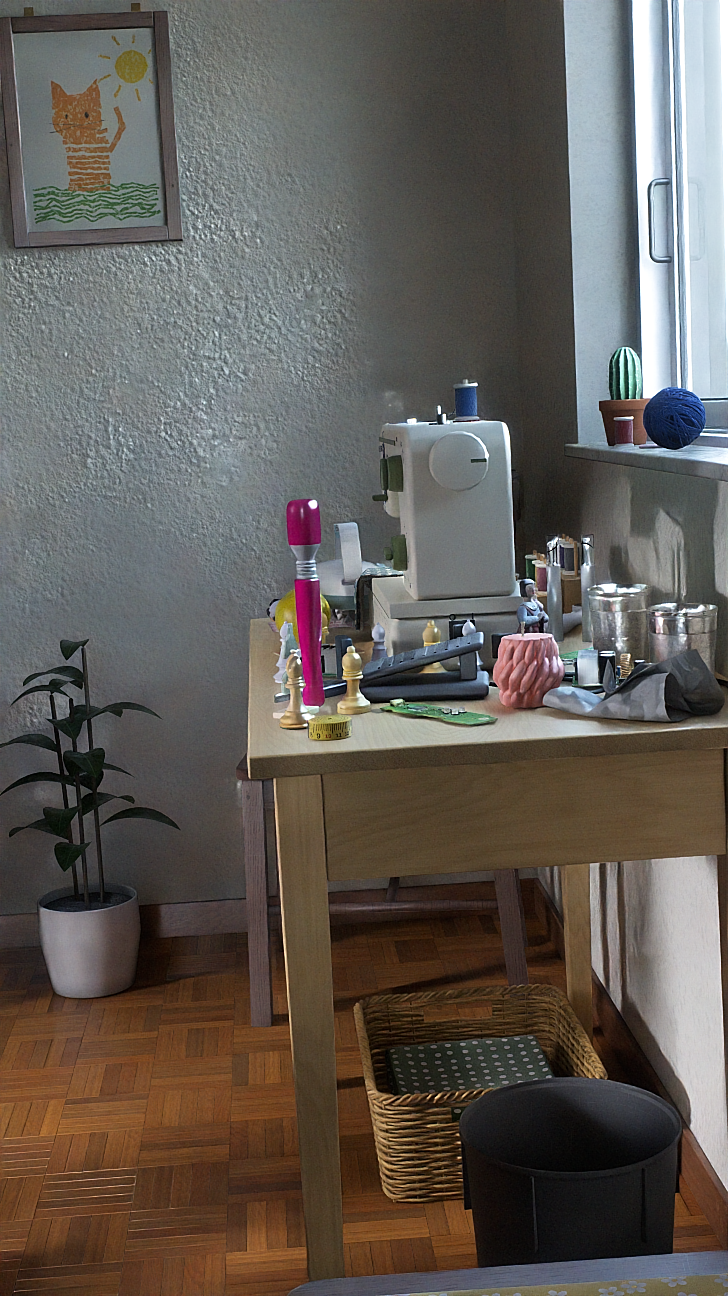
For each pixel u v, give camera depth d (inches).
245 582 129.00
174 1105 100.21
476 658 69.00
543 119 111.35
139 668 129.46
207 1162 92.38
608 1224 66.83
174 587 128.72
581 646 81.09
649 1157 73.23
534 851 61.93
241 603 129.21
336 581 90.47
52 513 127.35
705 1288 40.25
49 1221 86.57
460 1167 85.88
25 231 123.40
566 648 80.72
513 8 120.44
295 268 125.84
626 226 104.37
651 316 103.89
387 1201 86.77
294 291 126.07
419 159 125.24
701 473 73.43
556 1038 98.24
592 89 103.05
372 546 129.20
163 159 123.27
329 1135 62.91
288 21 123.25
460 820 61.58
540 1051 94.89
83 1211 87.46
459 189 125.74
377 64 124.08
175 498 127.75
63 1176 91.62
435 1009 113.63
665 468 79.87
